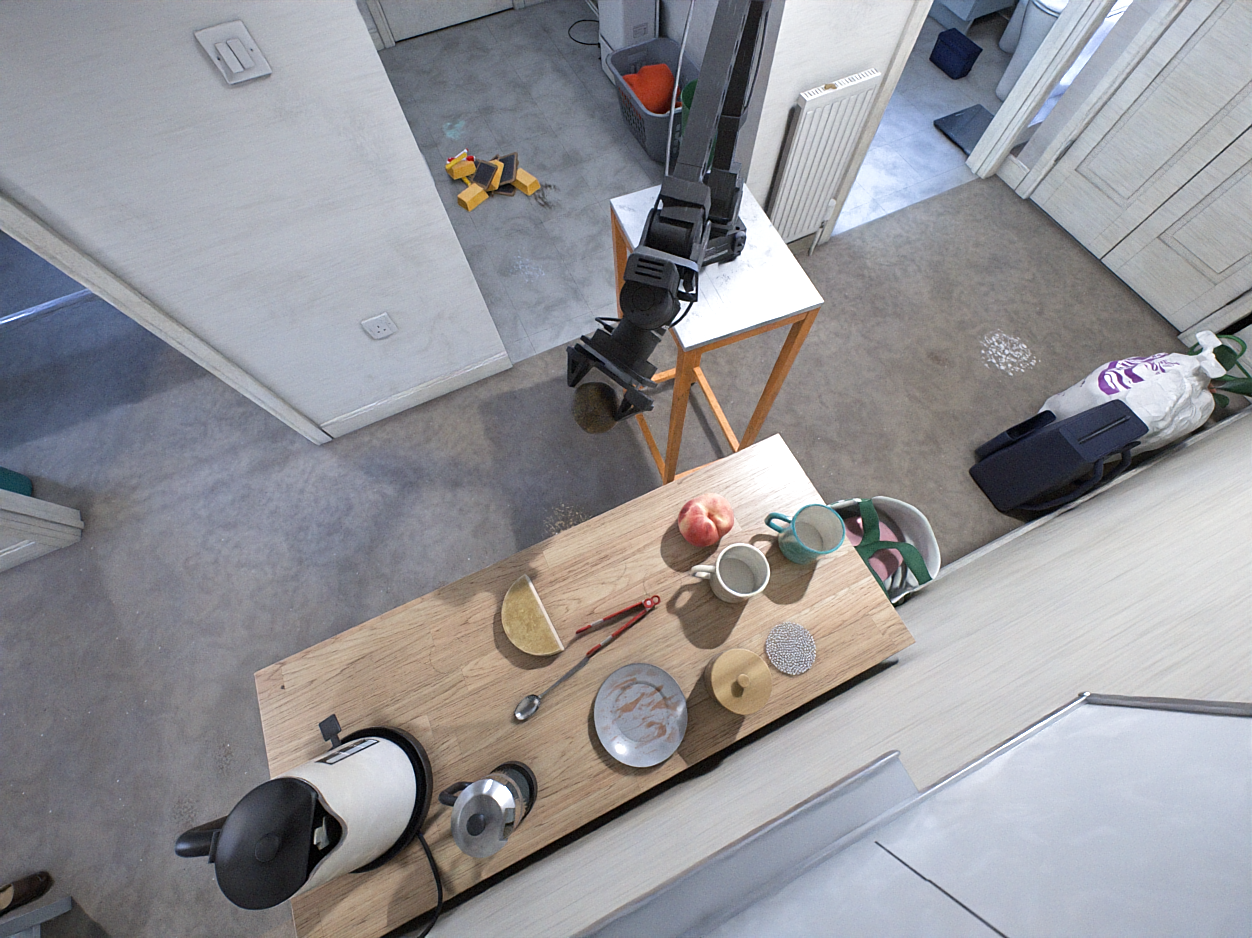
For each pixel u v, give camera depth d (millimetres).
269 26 922
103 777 1536
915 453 1872
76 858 1458
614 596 822
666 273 533
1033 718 407
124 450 1973
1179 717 301
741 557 815
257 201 1158
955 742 434
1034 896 228
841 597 811
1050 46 1962
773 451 913
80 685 1641
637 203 1116
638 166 2513
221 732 1575
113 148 972
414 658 794
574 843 718
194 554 1801
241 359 1498
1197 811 229
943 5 2847
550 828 701
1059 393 1817
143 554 1807
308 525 1831
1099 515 1241
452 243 1474
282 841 516
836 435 1910
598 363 622
